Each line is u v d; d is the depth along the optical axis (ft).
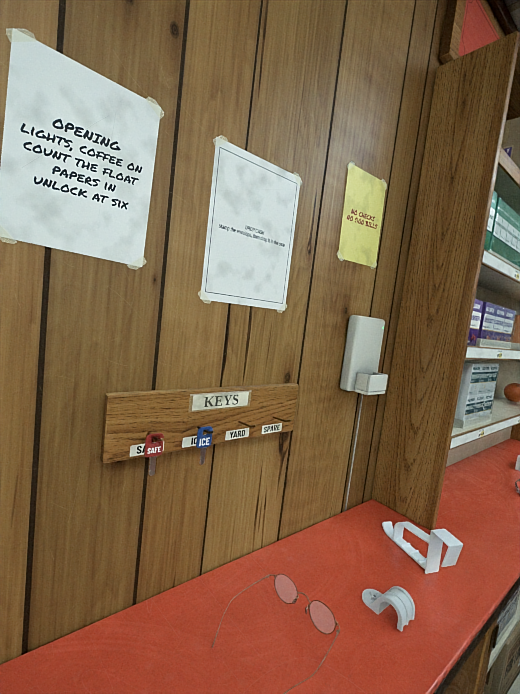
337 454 2.733
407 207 2.851
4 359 1.292
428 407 2.779
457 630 1.842
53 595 1.526
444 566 2.140
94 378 1.503
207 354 1.845
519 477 4.069
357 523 2.730
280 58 1.865
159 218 1.580
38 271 1.319
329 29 2.051
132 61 1.417
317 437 2.542
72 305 1.408
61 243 1.345
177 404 1.709
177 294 1.688
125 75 1.409
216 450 1.976
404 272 2.967
